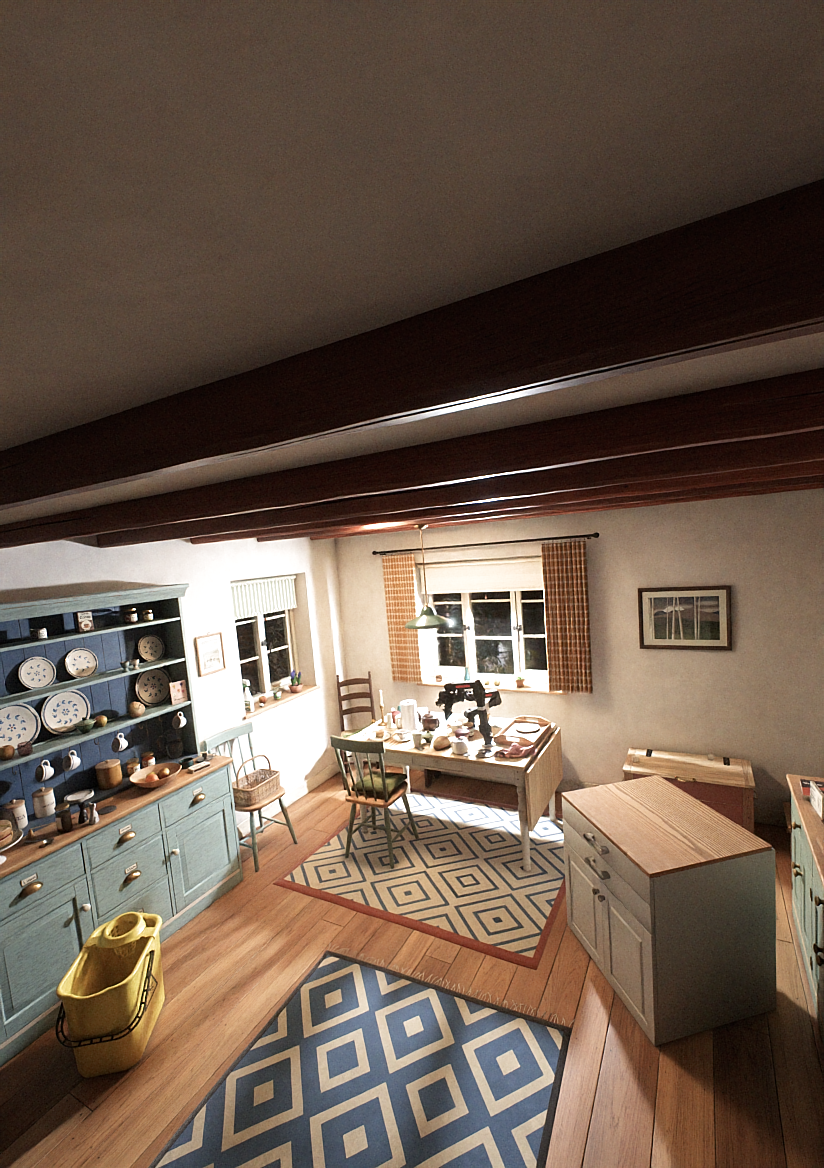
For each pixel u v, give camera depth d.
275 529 3.448
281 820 4.440
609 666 4.215
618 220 0.449
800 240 0.427
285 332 0.614
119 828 2.888
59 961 2.611
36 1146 2.042
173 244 0.431
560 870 3.463
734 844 2.311
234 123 0.317
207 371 0.718
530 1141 1.918
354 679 5.271
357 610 5.348
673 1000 2.237
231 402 0.751
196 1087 2.223
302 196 0.386
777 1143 1.855
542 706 4.530
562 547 4.191
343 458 1.458
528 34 0.276
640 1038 2.279
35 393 0.751
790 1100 1.989
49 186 0.356
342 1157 1.916
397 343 0.613
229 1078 2.244
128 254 0.439
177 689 3.544
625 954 2.397
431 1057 2.264
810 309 0.435
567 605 4.201
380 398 0.635
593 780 4.397
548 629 4.321
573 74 0.302
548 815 4.161
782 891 3.110
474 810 4.334
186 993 2.717
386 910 3.214
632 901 2.301
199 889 3.333
